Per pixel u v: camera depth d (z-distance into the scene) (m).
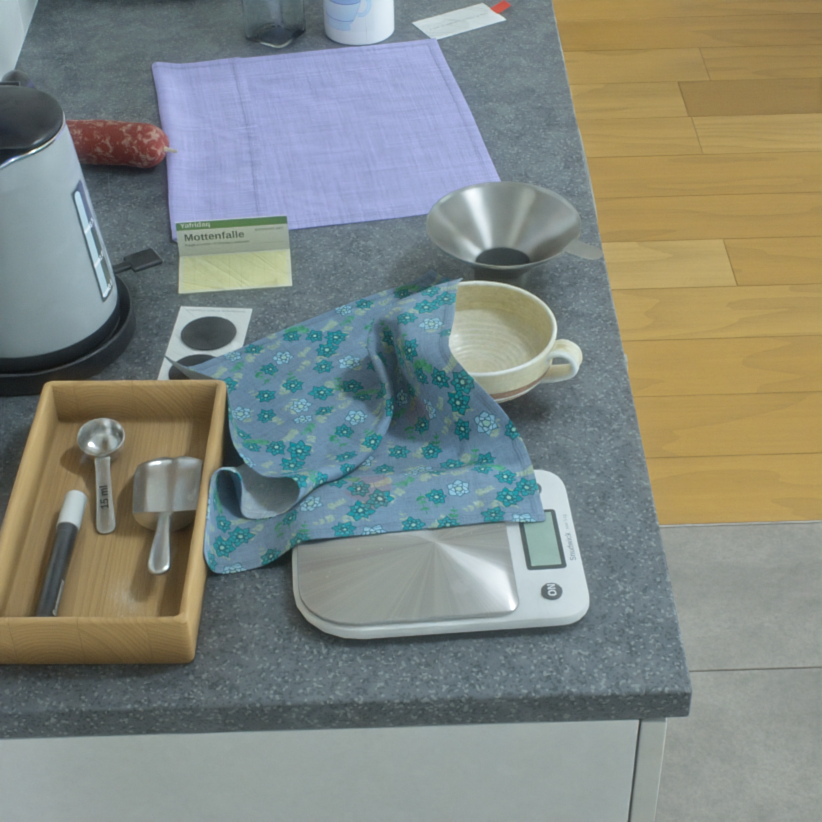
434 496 1.241
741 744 2.212
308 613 1.160
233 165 1.659
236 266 1.520
